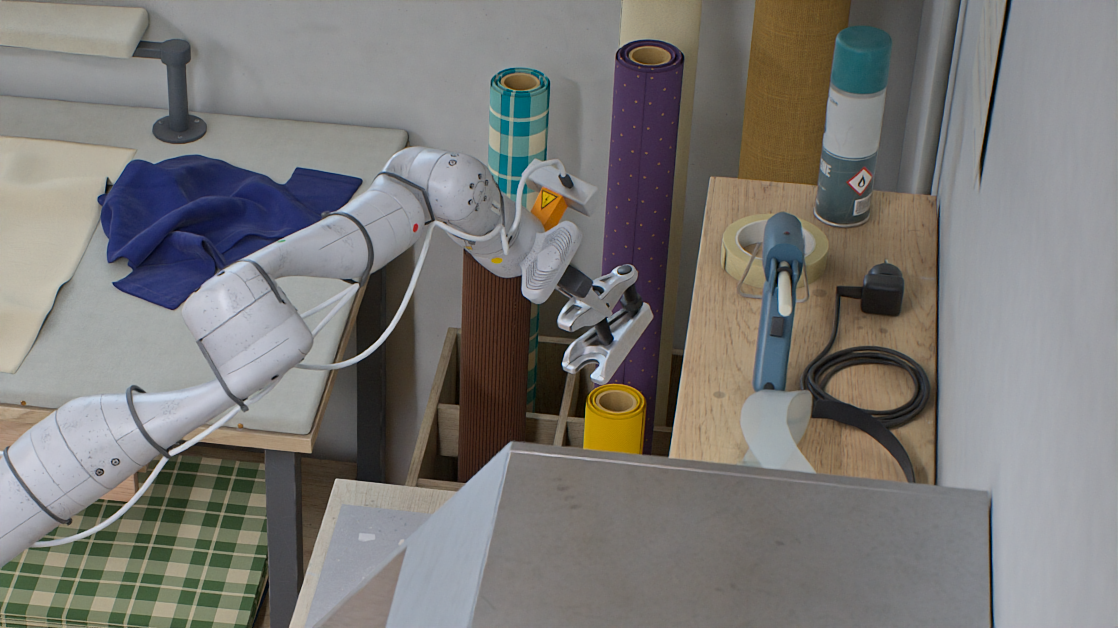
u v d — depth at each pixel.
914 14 3.482
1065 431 1.429
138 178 3.525
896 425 2.362
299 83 3.731
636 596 1.714
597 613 1.701
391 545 2.967
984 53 2.229
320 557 2.955
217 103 3.778
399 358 3.995
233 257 3.459
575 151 3.711
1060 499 1.418
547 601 1.712
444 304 3.917
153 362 3.270
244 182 3.591
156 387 3.227
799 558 1.744
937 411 2.396
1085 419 1.350
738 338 2.483
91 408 2.387
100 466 2.384
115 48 3.611
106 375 3.249
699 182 3.703
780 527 1.771
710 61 3.583
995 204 2.025
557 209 2.723
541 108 3.426
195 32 3.713
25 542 2.430
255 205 3.537
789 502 1.793
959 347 2.223
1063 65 1.644
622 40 3.339
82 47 3.624
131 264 3.432
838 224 2.638
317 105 3.747
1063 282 1.515
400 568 1.932
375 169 3.642
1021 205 1.817
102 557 3.761
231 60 3.729
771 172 3.379
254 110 3.773
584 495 1.802
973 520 1.774
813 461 2.326
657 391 3.653
